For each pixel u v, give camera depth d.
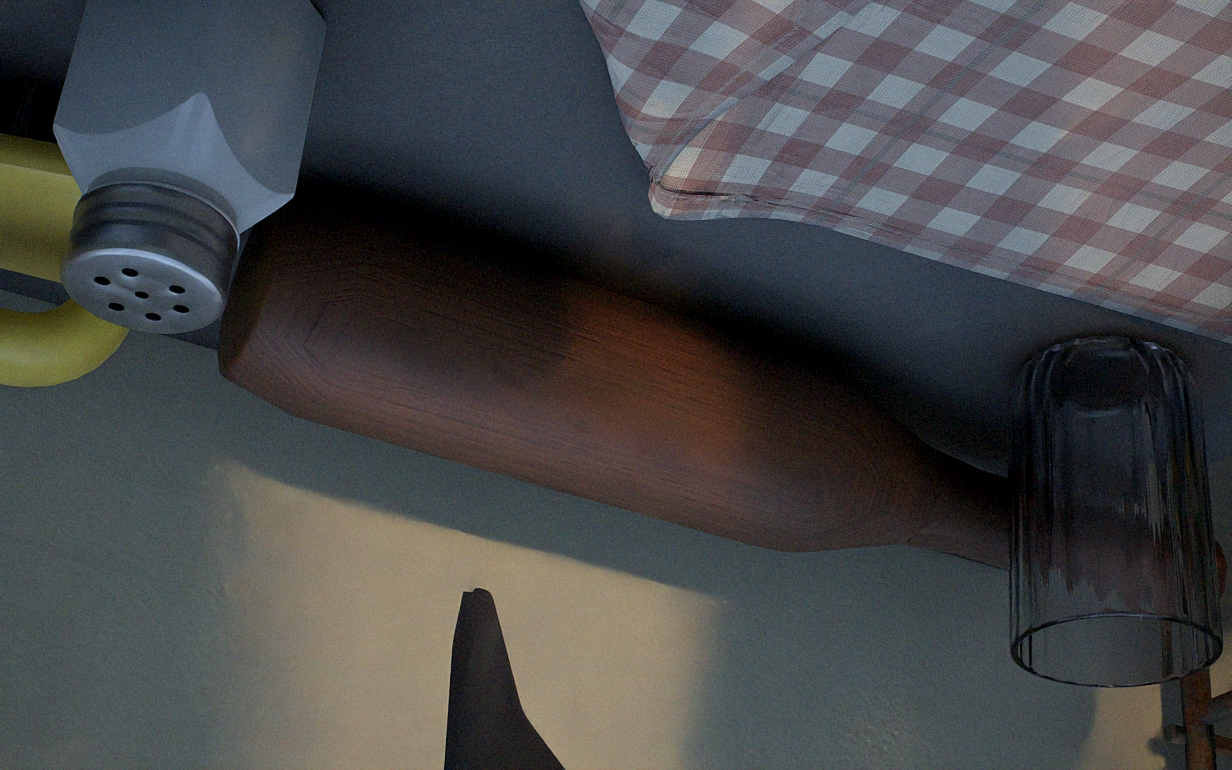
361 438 0.673
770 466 0.583
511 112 0.521
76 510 0.615
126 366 0.644
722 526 0.597
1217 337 0.594
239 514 0.640
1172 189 0.526
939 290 0.586
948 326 0.604
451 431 0.552
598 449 0.565
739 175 0.532
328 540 0.651
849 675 0.723
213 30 0.438
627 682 0.679
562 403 0.555
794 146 0.522
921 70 0.489
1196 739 0.730
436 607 0.658
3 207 0.517
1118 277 0.567
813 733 0.705
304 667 0.627
